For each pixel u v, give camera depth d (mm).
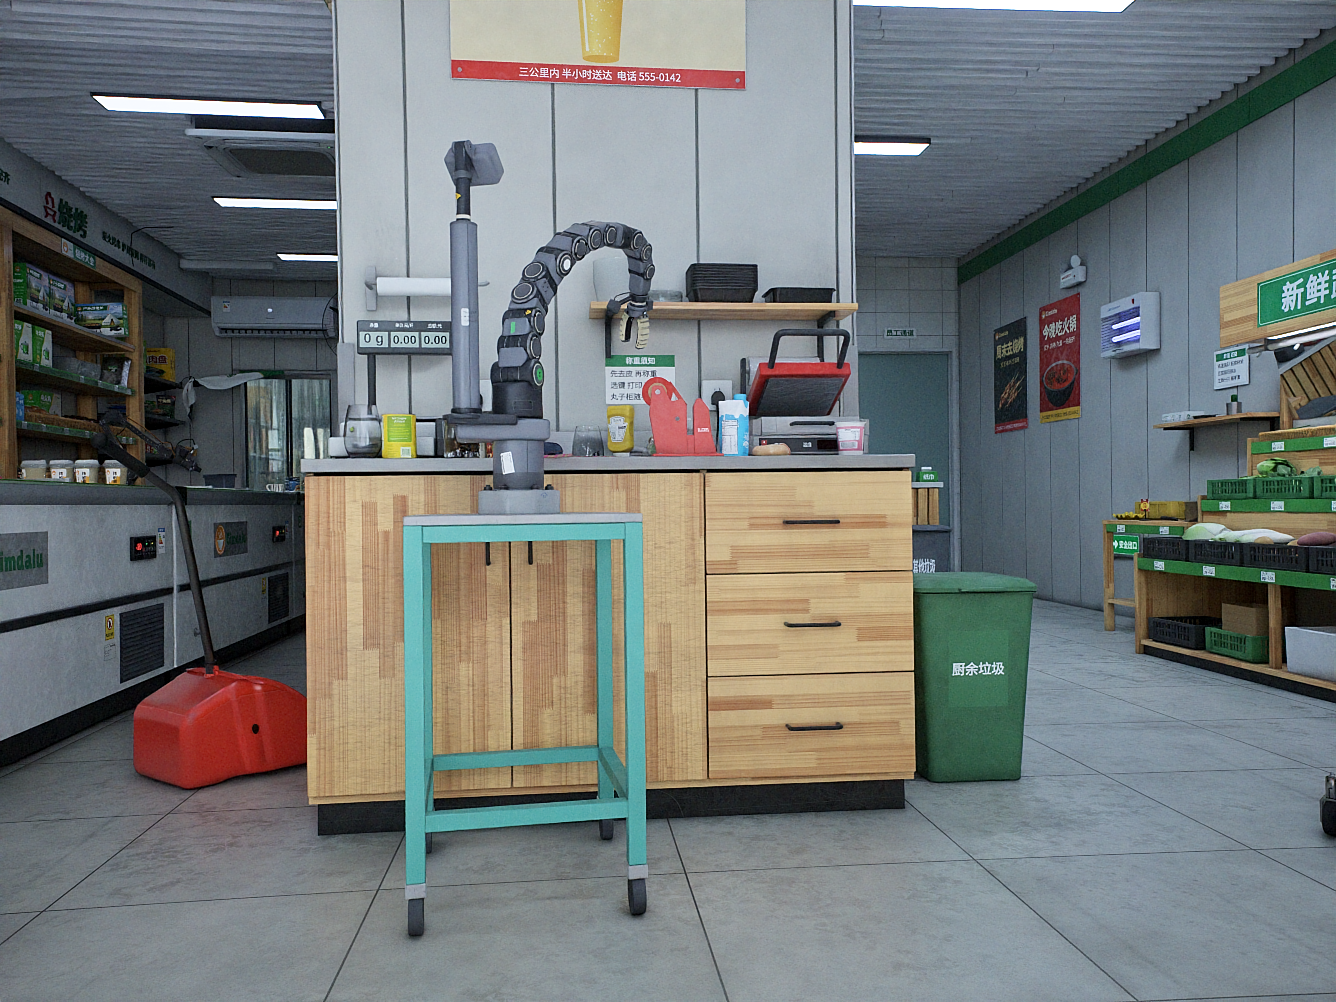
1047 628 5946
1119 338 6454
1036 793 2624
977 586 2692
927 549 6399
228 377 10251
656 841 2278
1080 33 4782
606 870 2103
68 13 4486
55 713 3260
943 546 6405
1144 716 3538
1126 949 1724
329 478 2302
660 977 1631
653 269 2436
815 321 3040
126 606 3780
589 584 2362
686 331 3000
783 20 3030
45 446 8103
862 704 2429
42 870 2177
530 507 1980
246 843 2315
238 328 10439
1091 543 6950
